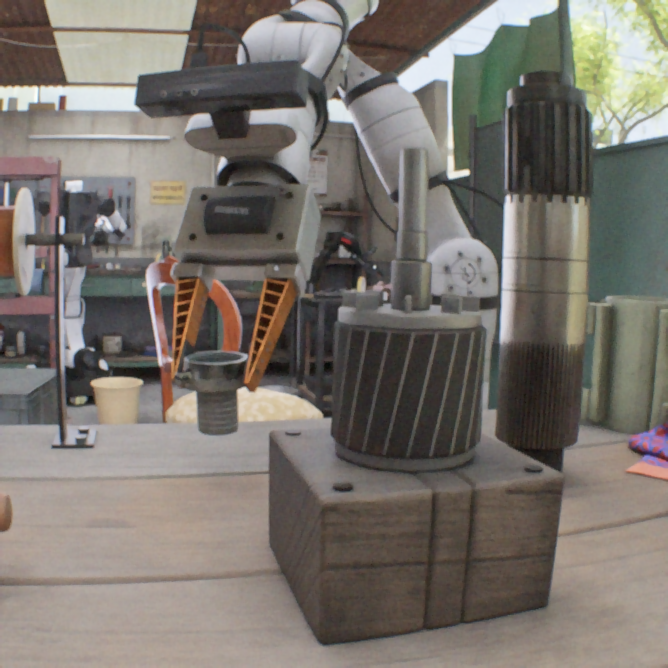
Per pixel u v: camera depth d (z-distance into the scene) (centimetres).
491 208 355.3
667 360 67.6
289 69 44.7
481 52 401.8
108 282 494.8
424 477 33.4
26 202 61.3
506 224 54.8
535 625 32.5
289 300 51.2
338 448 37.0
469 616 32.9
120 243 554.8
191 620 32.8
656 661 27.9
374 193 559.7
